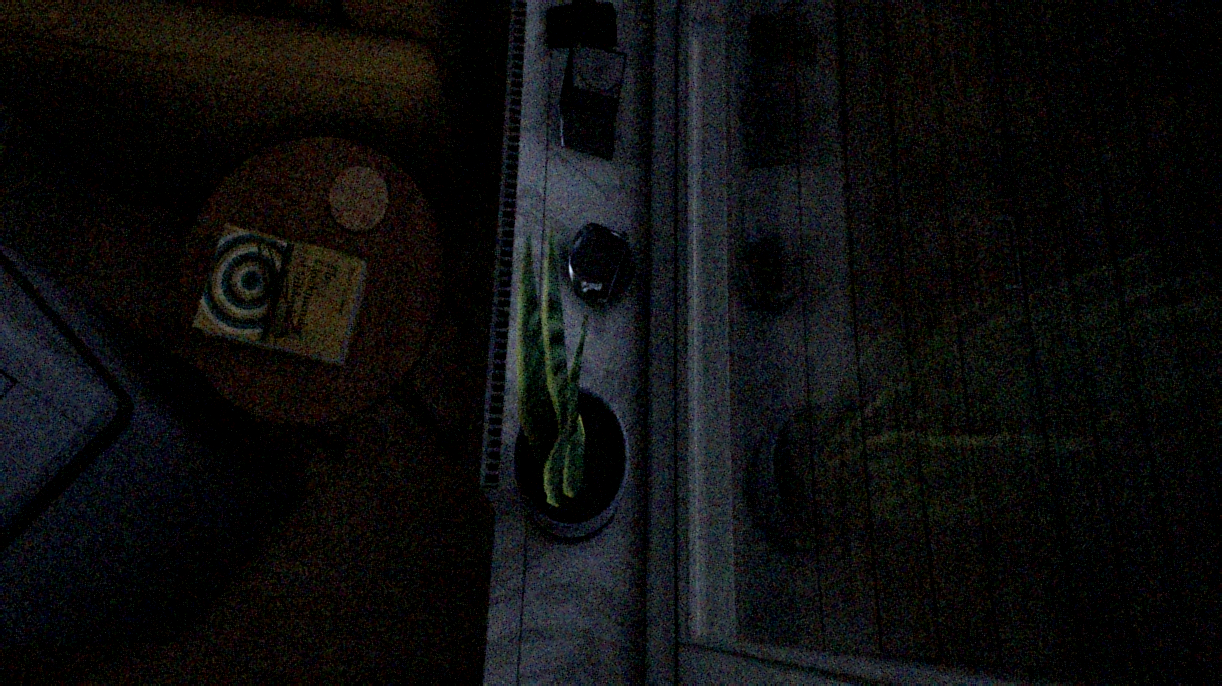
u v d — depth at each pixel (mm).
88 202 1682
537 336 323
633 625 751
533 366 347
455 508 1557
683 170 785
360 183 1132
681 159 800
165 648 1454
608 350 830
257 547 1491
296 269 1060
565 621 748
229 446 1249
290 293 1050
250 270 1054
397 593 1504
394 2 1113
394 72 1144
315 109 1186
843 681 270
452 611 1502
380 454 1577
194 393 1344
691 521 676
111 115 1248
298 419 1035
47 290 1074
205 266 1085
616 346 832
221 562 1401
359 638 1477
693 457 693
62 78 1171
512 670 732
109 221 1674
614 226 873
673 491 737
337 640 1474
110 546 1093
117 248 1659
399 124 1211
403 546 1529
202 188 1426
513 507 775
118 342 1175
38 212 1661
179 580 1311
